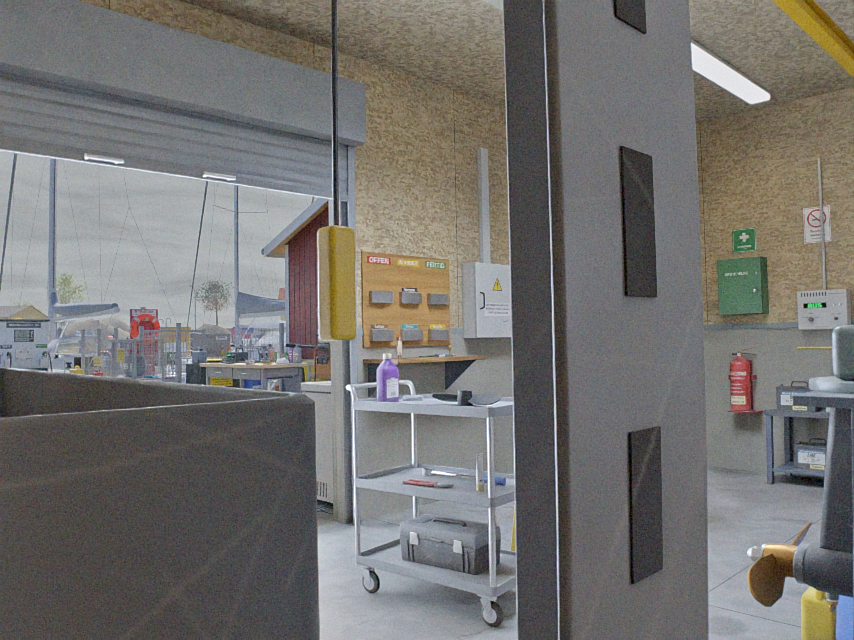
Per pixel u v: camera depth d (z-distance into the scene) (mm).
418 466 3474
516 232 133
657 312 98
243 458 102
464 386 5128
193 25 3734
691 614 102
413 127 4863
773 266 5565
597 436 86
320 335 1333
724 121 5860
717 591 3011
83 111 3247
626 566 90
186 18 3706
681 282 103
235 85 3681
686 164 106
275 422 106
